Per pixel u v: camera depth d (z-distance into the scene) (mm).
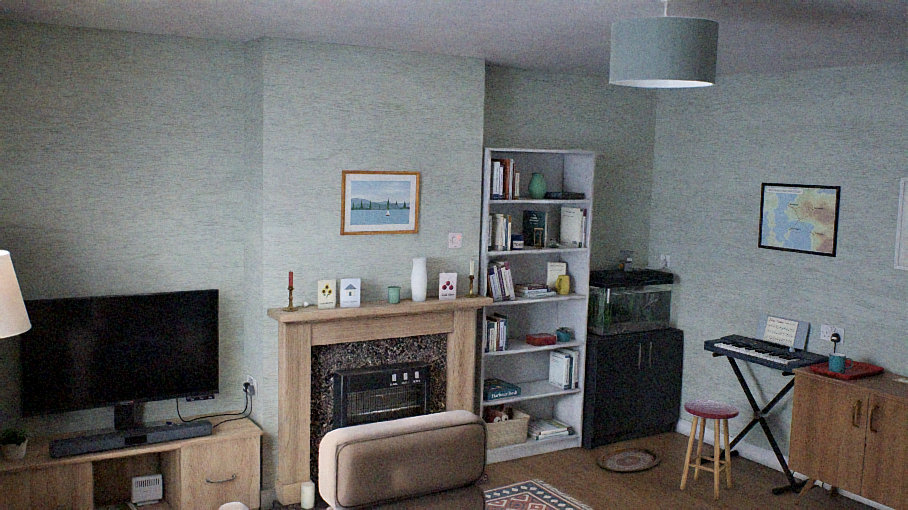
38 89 3947
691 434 4828
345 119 4437
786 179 5099
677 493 4803
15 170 3935
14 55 3880
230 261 4511
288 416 4349
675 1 2973
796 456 4614
